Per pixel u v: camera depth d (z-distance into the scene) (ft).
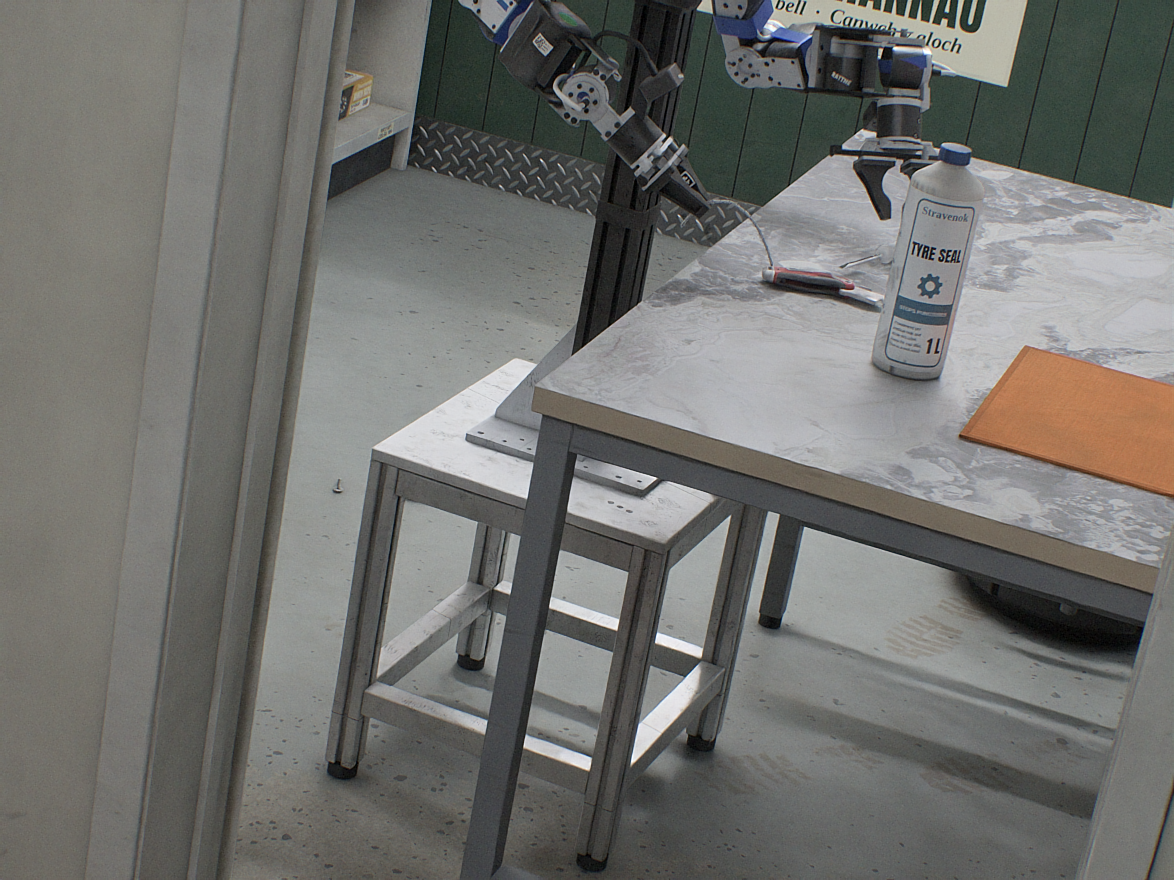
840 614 14.380
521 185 20.345
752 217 11.549
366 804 11.723
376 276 18.124
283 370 9.327
